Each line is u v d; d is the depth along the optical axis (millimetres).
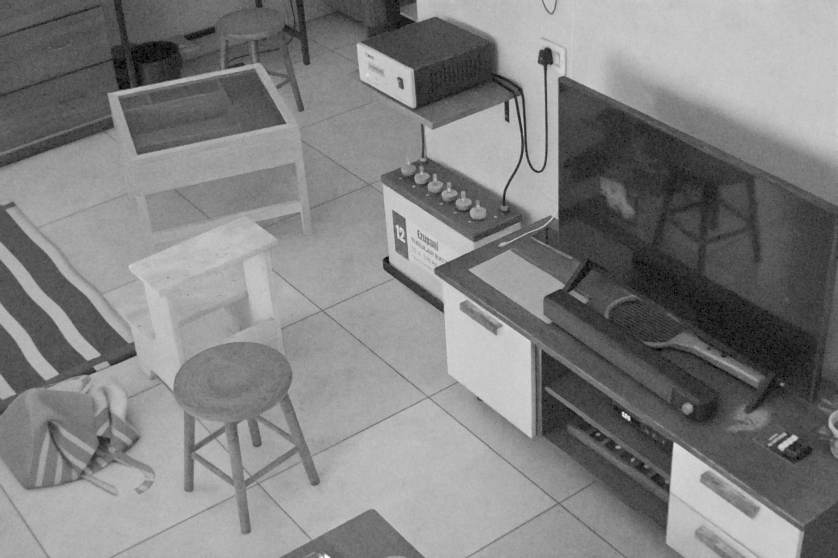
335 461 3677
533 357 3398
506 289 3498
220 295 3982
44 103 5284
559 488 3521
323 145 5308
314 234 4725
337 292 4397
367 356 4084
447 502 3505
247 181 5095
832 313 3096
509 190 4086
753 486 2796
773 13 2896
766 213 2825
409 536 3406
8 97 5177
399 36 3875
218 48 6206
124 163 4955
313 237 4707
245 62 6073
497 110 3973
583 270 3464
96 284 4540
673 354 3212
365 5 6119
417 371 4002
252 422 3672
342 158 5202
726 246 2976
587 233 3415
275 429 3583
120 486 3644
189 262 3687
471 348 3640
